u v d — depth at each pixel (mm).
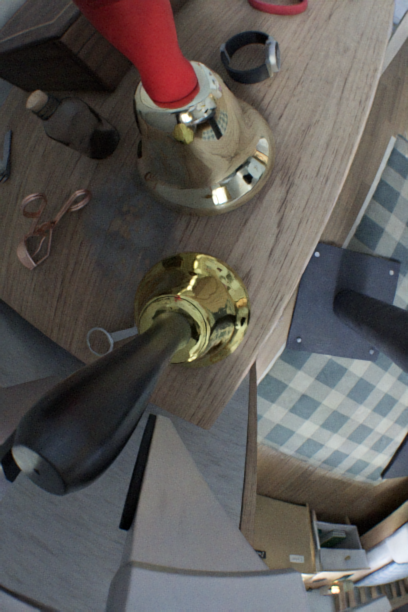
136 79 183
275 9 131
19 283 245
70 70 142
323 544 1032
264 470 1209
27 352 296
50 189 218
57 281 234
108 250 217
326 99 160
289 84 163
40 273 236
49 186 218
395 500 1112
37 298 243
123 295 222
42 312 244
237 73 152
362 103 153
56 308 239
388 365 991
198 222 200
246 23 150
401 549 576
